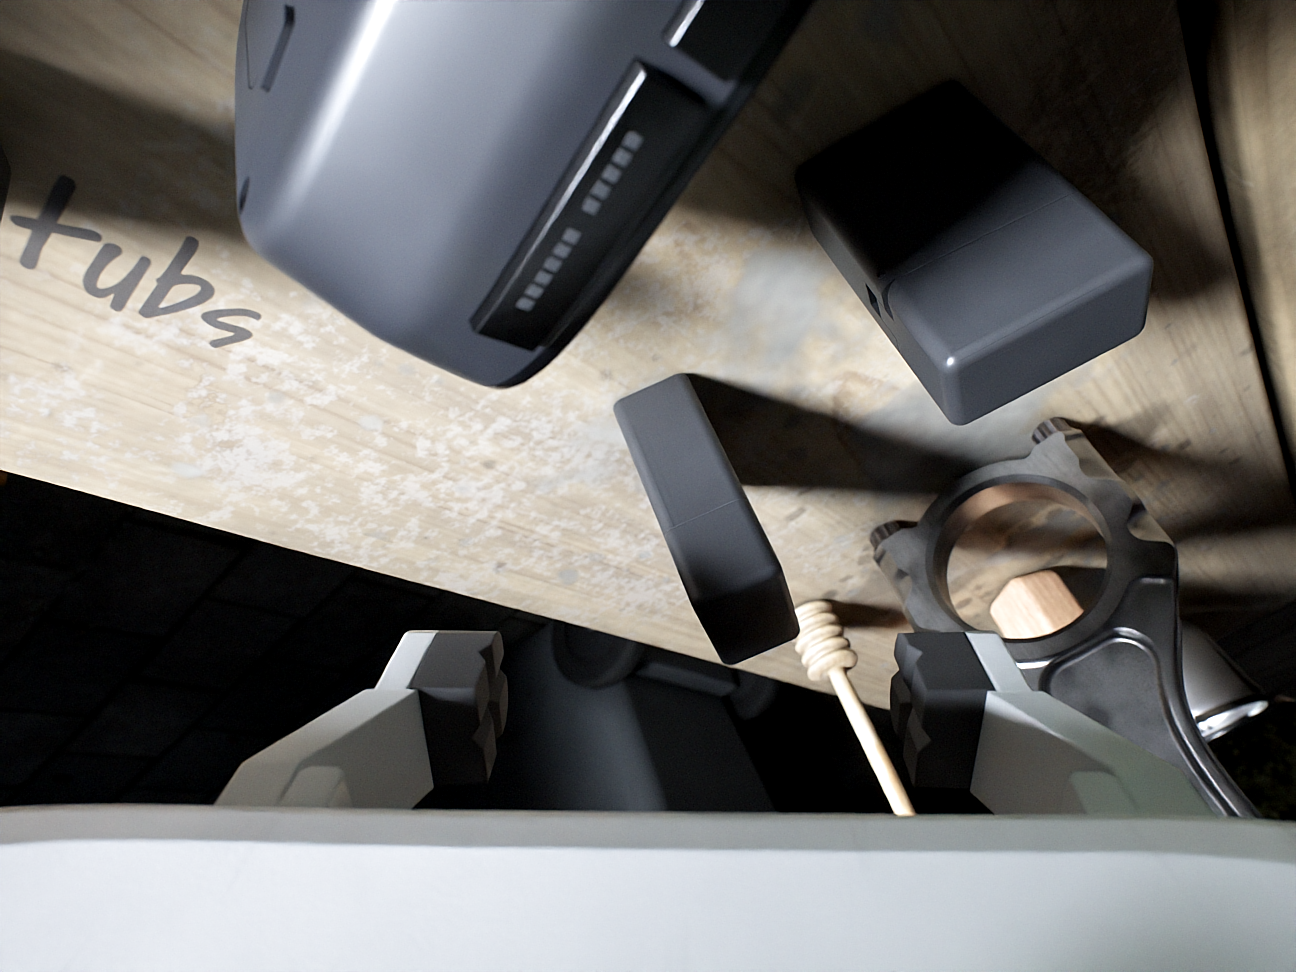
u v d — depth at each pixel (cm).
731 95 7.2
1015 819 8.3
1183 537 40.6
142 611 118.7
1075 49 17.0
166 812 8.7
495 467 21.3
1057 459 26.6
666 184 7.7
